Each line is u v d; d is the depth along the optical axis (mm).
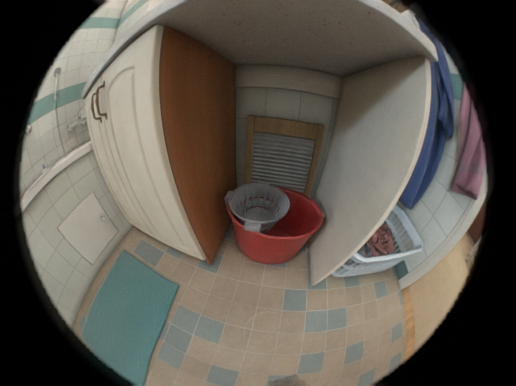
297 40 177
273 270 507
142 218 401
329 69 311
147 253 487
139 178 265
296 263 533
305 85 414
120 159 252
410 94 81
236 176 745
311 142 538
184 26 104
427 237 212
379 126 202
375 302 265
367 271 383
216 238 552
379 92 172
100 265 294
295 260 546
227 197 484
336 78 360
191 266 490
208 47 221
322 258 422
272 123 529
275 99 491
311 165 572
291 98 474
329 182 516
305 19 93
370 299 291
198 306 340
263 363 153
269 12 90
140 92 143
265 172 645
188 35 141
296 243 412
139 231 586
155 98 156
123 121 181
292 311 341
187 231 335
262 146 595
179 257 516
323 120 491
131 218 464
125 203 392
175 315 281
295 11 77
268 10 84
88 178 292
